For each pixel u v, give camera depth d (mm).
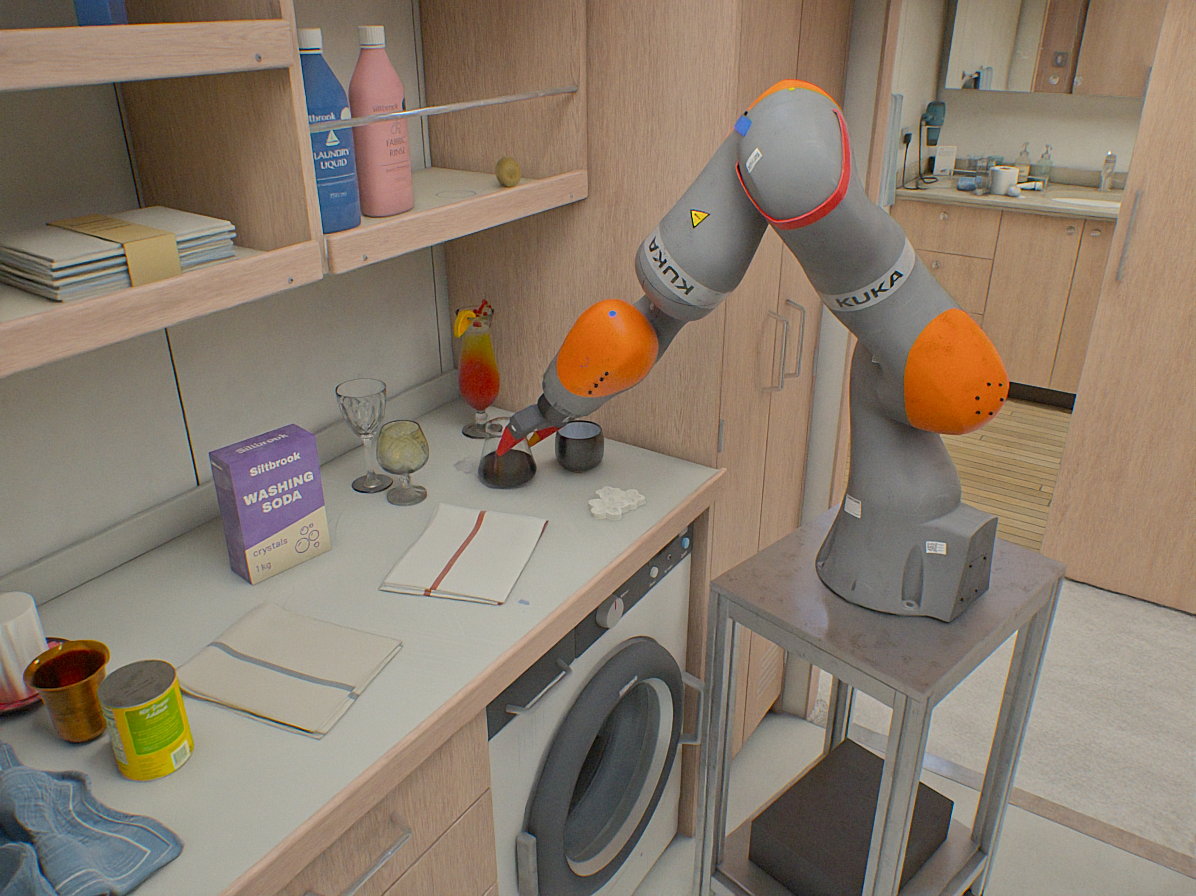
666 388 1654
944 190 4043
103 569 1364
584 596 1314
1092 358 2649
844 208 1105
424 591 1317
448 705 1104
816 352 1966
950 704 2426
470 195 1503
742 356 1660
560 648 1402
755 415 1777
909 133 4035
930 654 1375
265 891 914
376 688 1142
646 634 1658
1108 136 4016
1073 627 2712
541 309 1746
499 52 1570
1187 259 2438
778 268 1702
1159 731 2335
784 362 1730
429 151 1732
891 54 1738
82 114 1206
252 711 1096
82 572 1337
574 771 1442
